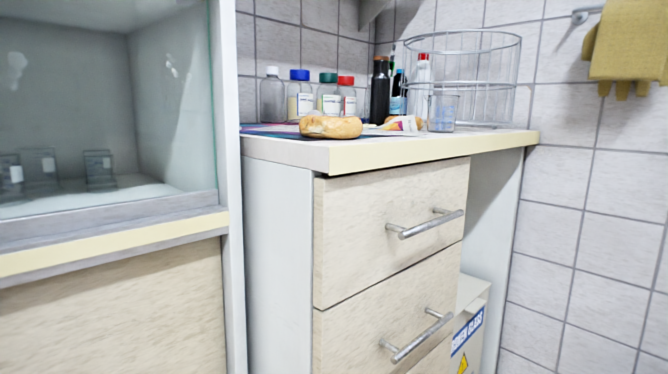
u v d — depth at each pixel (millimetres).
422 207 559
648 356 805
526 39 896
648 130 755
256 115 942
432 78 1026
